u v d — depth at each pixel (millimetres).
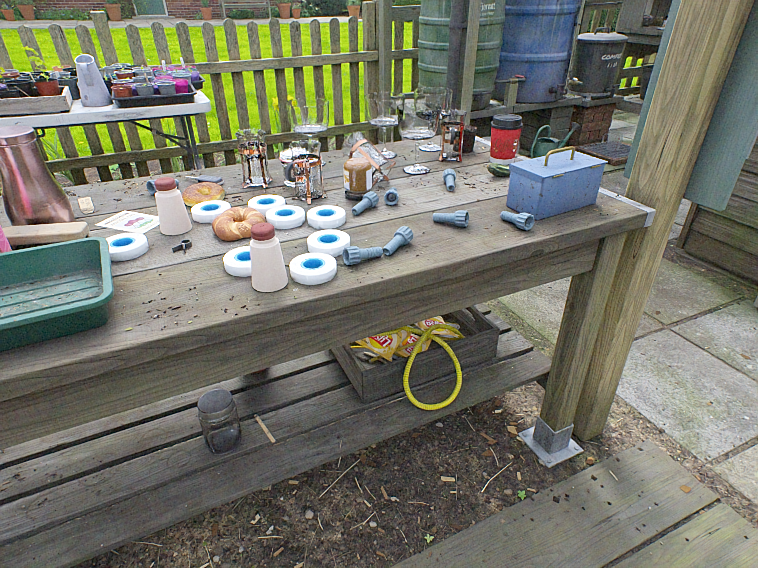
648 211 1108
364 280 863
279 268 824
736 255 2369
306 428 1276
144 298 818
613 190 3376
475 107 3456
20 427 739
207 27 3240
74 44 10210
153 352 734
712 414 1659
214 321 762
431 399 1357
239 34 12220
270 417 1305
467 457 1509
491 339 1438
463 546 1275
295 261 884
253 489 1133
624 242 1234
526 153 4088
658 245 1214
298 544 1283
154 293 831
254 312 782
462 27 2728
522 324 2088
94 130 3216
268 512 1358
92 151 3264
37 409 737
